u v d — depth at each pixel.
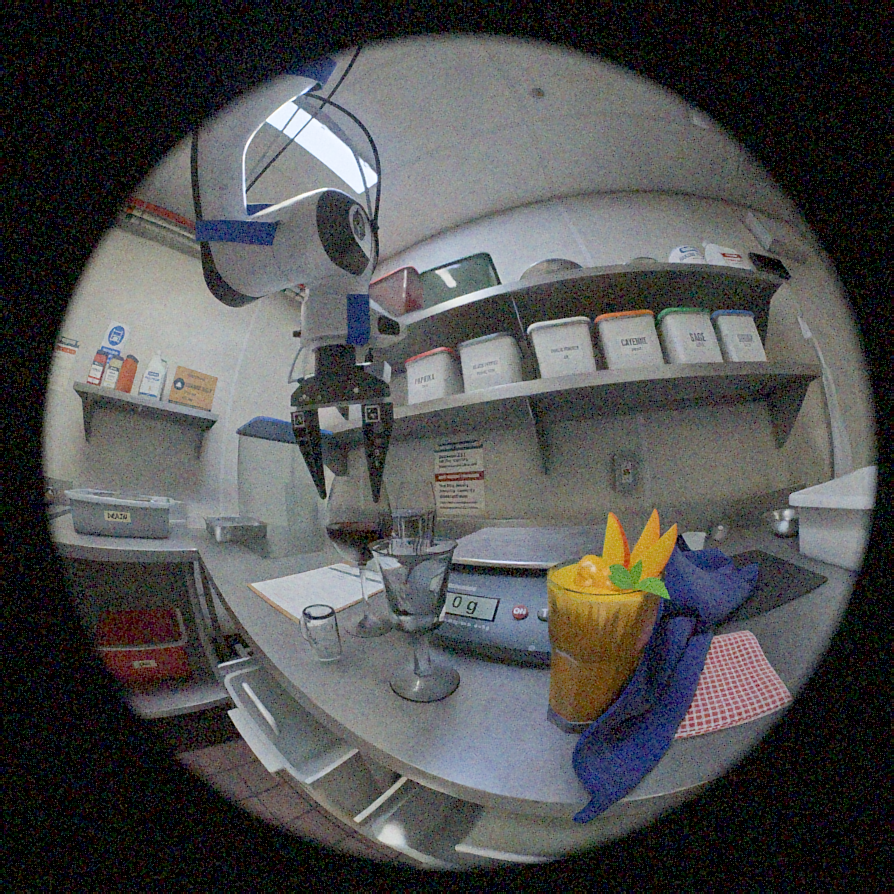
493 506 0.892
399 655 0.236
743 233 0.361
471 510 0.925
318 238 0.132
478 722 0.129
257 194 0.582
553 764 0.071
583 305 0.705
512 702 0.152
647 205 0.654
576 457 0.785
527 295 0.688
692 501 0.581
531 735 0.106
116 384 0.333
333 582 0.454
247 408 1.236
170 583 0.595
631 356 0.527
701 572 0.221
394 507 1.087
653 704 0.088
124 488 0.446
